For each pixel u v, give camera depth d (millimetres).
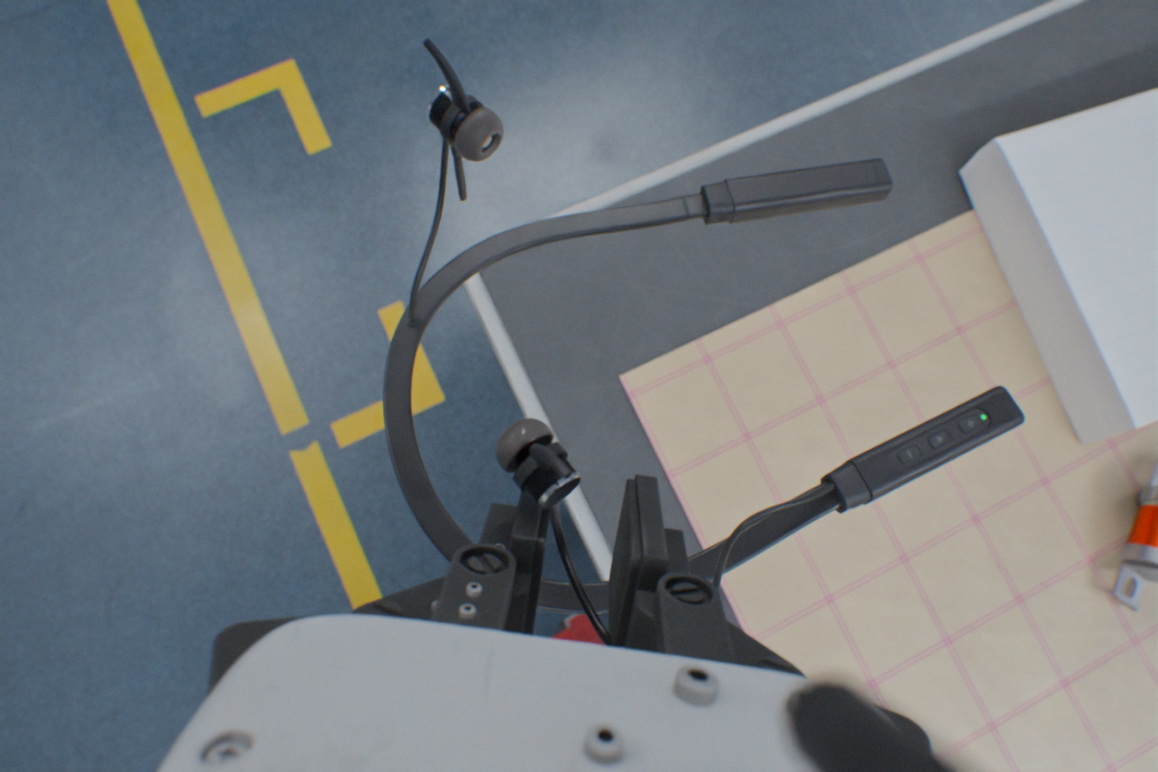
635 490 180
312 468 1344
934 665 504
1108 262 519
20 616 1270
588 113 1508
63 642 1266
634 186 565
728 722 101
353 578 1312
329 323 1397
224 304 1393
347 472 1347
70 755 1234
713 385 533
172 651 1273
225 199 1432
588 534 514
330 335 1393
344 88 1489
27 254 1390
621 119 1509
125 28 1488
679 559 167
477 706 97
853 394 538
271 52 1496
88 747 1238
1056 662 509
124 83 1466
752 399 533
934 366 545
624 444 523
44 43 1473
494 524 169
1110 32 610
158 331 1377
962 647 508
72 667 1260
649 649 147
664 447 523
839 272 556
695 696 103
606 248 550
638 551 154
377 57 1506
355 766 85
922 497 526
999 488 530
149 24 1493
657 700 103
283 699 94
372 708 94
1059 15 611
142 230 1411
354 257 1424
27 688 1249
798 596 508
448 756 87
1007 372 547
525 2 1549
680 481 519
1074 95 597
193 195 1429
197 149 1448
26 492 1309
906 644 506
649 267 549
